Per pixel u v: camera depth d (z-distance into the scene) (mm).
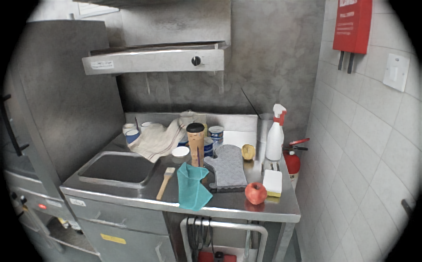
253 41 989
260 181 721
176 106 1226
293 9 890
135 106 1271
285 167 792
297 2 873
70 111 792
